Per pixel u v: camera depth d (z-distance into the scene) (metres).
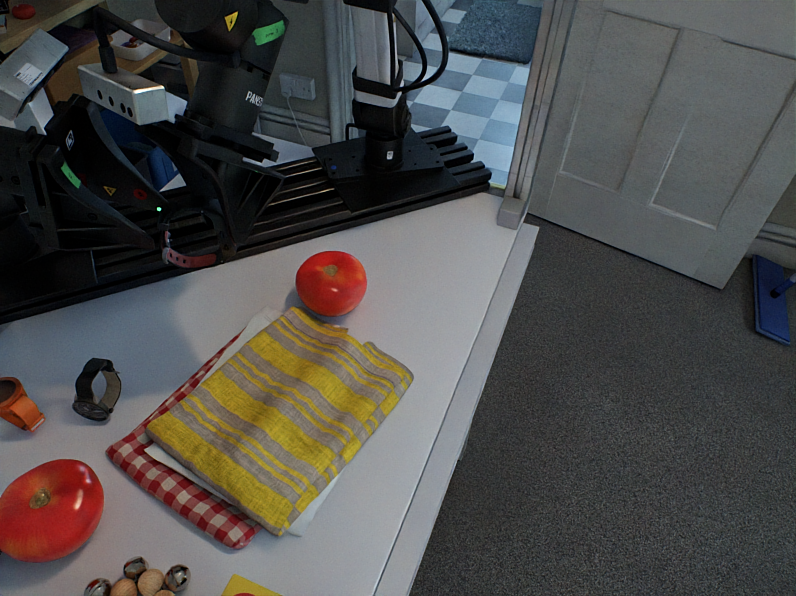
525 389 1.833
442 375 0.782
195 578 0.602
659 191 2.041
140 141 2.318
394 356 0.801
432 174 1.006
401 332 0.830
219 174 0.500
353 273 0.803
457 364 0.795
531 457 1.677
